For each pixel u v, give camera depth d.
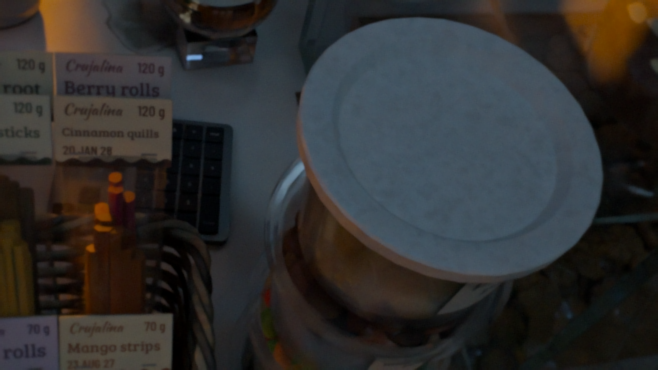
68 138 0.449
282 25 0.828
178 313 0.570
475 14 0.752
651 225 0.669
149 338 0.492
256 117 0.756
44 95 0.438
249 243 0.680
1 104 0.434
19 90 0.454
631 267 0.644
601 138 0.721
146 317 0.488
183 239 0.525
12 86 0.452
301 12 0.844
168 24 0.797
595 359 0.597
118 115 0.451
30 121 0.441
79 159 0.455
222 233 0.670
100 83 0.461
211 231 0.665
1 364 0.475
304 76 0.796
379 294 0.308
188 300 0.545
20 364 0.478
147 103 0.452
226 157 0.713
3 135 0.441
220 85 0.768
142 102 0.451
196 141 0.716
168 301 0.590
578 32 0.783
